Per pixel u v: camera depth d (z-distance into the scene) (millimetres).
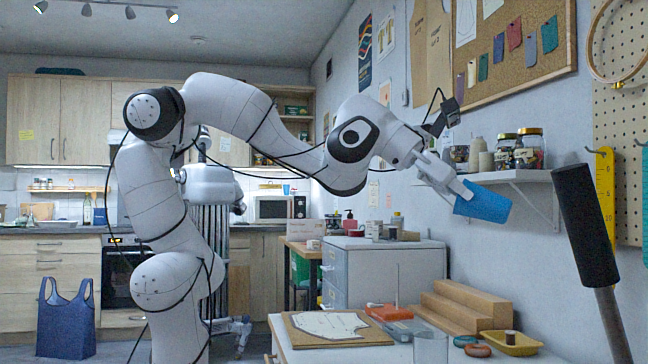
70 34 4029
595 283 383
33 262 3976
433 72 2055
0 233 3904
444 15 1956
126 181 1033
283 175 4958
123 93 4390
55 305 3652
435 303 1677
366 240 1986
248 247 4301
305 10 3513
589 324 1176
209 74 1059
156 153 1066
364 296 1823
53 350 3683
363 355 1263
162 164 1062
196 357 1012
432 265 1877
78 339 3634
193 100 1037
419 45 2214
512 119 1498
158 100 989
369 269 1830
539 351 1299
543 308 1345
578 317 1212
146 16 3631
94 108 4340
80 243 4047
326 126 4213
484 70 1630
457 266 1841
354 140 993
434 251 1880
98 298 4058
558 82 1293
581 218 381
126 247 4093
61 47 4373
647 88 990
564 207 389
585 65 1196
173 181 1074
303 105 5009
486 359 1233
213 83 1037
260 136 1056
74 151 4296
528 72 1396
